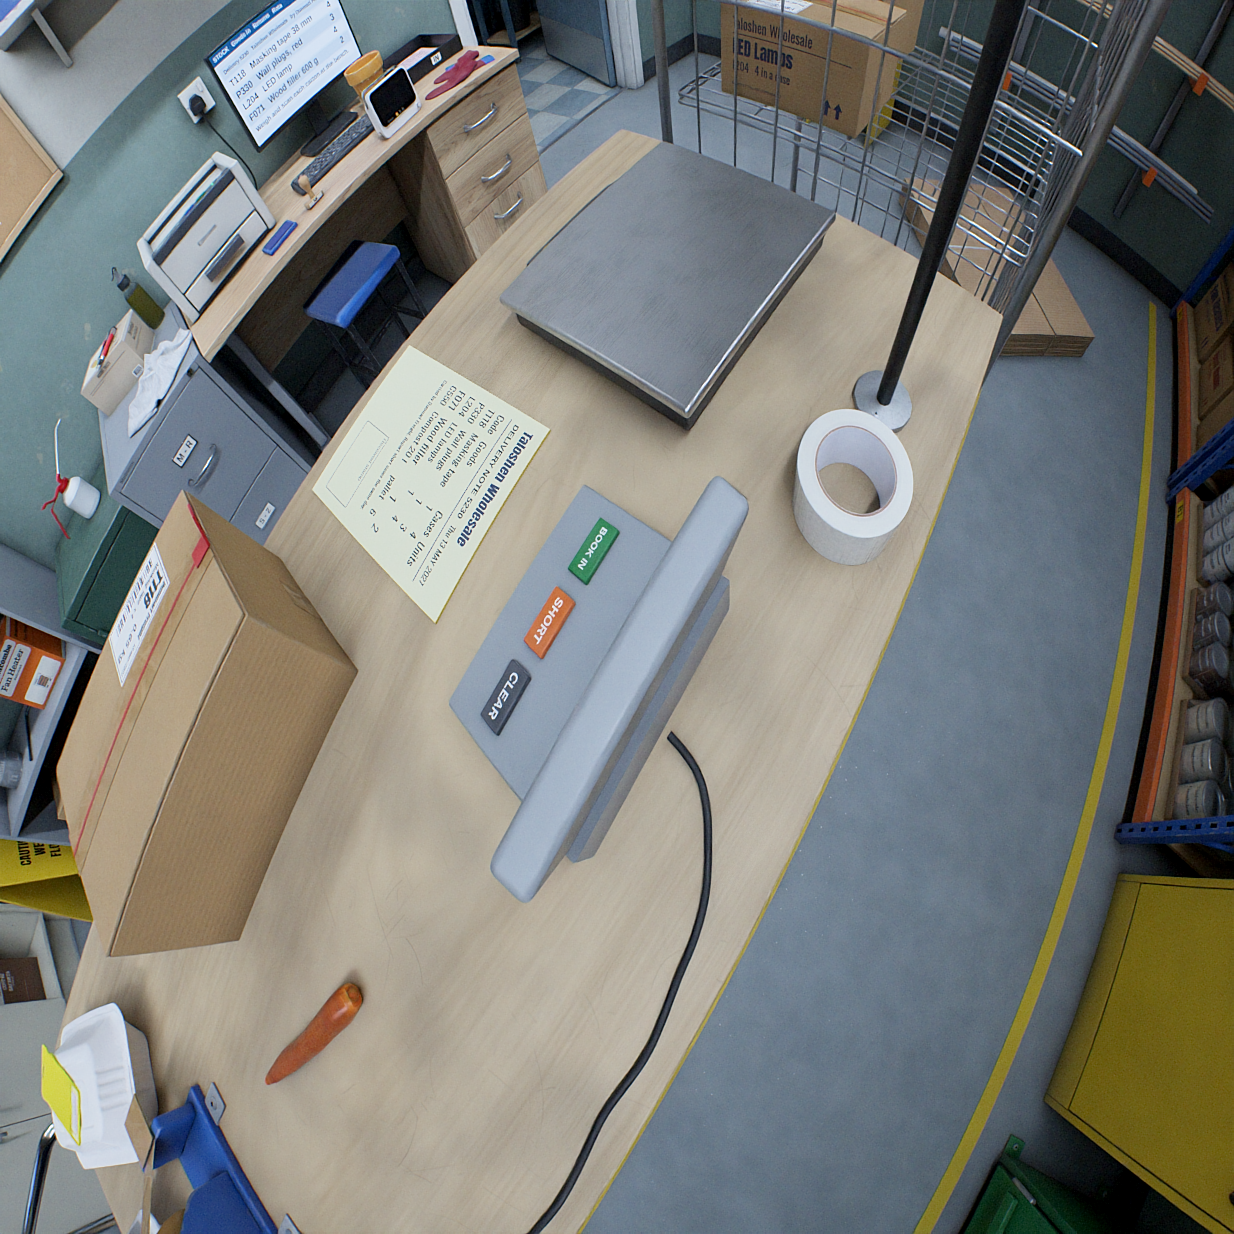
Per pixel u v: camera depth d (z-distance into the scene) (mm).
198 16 594
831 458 456
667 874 357
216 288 830
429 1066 301
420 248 1678
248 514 1099
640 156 645
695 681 402
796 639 413
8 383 494
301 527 454
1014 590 1349
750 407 485
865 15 582
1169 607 1252
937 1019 1006
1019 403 1570
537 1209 269
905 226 1872
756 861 360
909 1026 1005
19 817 600
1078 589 1350
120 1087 206
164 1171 218
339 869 346
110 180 587
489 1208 266
